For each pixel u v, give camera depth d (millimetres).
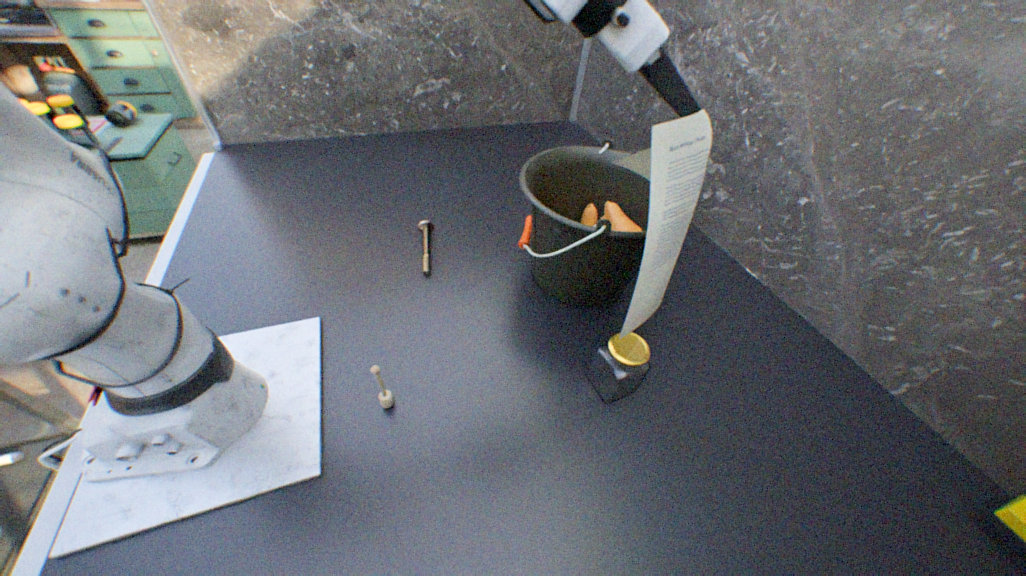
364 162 1149
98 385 384
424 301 756
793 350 730
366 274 800
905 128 589
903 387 656
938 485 561
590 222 831
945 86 540
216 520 468
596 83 1324
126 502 466
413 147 1245
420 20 1112
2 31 2483
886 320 660
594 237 608
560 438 573
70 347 311
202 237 849
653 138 359
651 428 595
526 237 758
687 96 362
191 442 490
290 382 596
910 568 482
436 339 690
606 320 752
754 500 528
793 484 548
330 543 459
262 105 1130
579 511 503
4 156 288
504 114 1407
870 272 669
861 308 693
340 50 1099
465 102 1327
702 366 688
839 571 475
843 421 627
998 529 506
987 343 550
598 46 1273
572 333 722
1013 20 475
